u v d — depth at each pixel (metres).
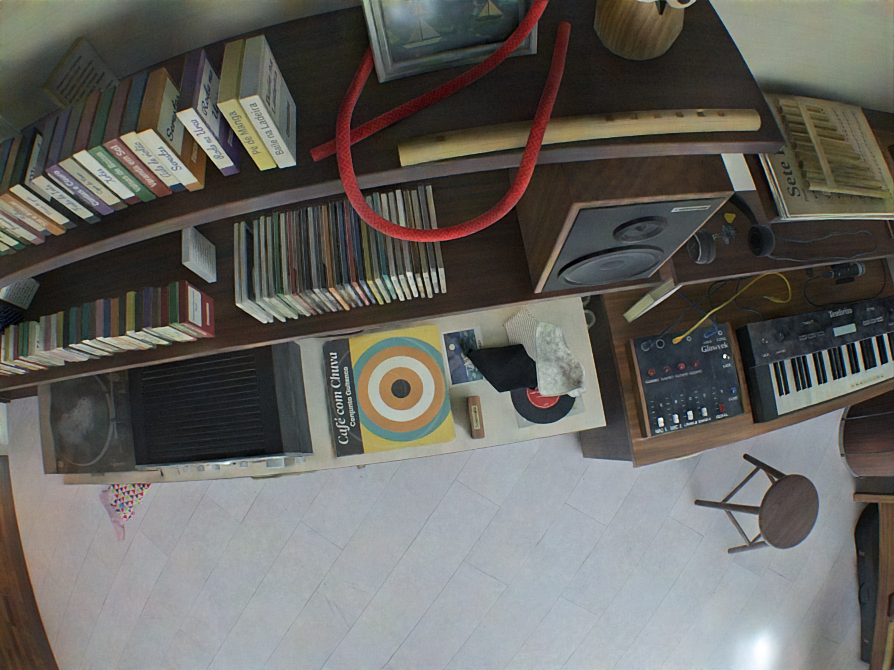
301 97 0.447
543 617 1.958
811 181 0.642
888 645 1.618
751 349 1.382
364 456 1.373
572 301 1.466
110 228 0.420
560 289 0.843
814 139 0.654
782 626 1.917
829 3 0.482
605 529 2.038
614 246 0.672
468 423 1.395
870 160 0.678
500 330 1.447
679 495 2.067
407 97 0.446
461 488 2.071
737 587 1.972
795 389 1.371
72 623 1.842
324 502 2.049
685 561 2.005
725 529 2.032
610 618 1.954
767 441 2.113
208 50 0.464
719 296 1.497
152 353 0.828
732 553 1.984
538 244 0.748
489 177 0.898
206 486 2.047
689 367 1.401
